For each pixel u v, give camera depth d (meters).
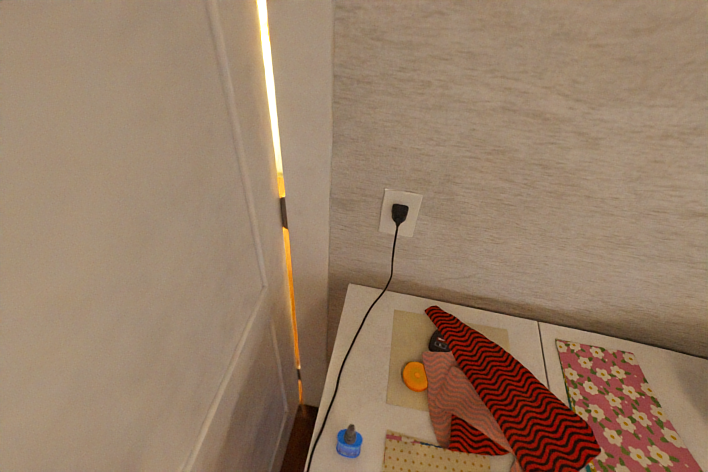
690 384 0.764
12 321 0.278
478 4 0.489
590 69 0.517
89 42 0.295
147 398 0.458
